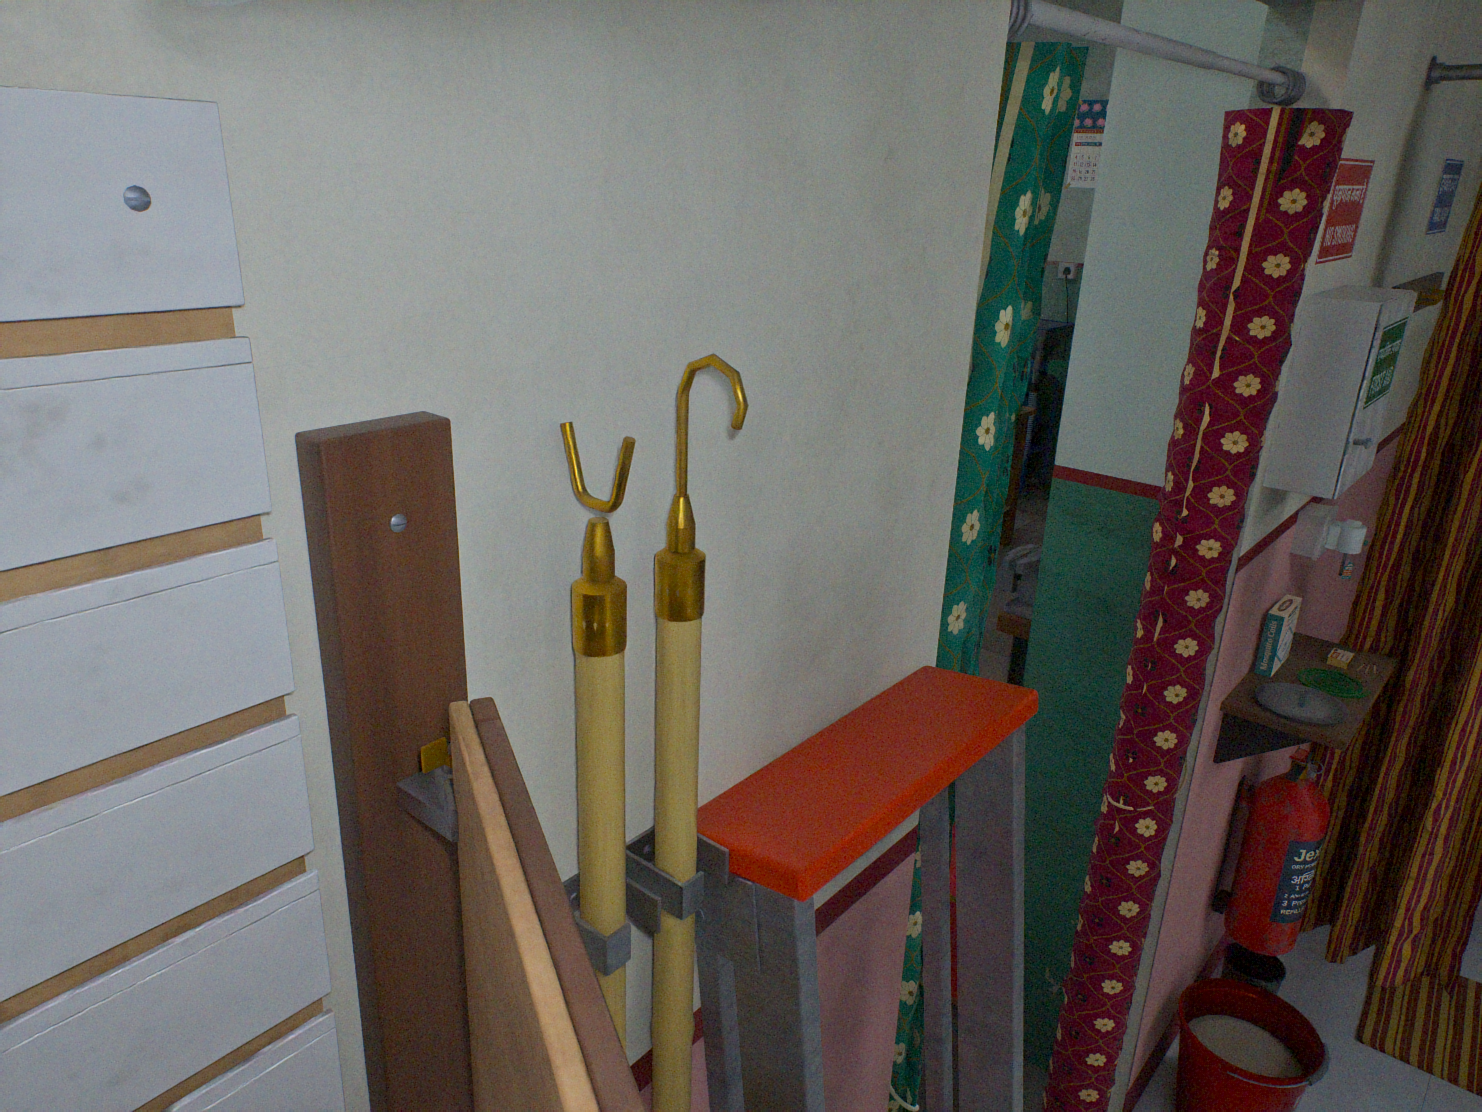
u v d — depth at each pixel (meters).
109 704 0.369
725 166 0.565
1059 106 0.827
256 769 0.419
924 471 0.823
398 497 0.435
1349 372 1.592
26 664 0.346
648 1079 0.735
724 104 0.553
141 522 0.362
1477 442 1.897
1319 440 1.640
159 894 0.402
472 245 0.457
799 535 0.710
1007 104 0.799
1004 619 2.433
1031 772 2.125
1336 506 2.020
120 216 0.334
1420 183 2.062
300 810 0.440
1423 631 2.018
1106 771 2.017
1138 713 1.761
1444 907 2.200
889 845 0.948
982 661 4.170
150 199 0.338
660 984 0.663
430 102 0.425
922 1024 1.119
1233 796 2.210
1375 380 1.640
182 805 0.399
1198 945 2.332
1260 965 2.399
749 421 0.637
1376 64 1.568
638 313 0.543
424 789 0.467
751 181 0.584
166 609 0.376
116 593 0.362
